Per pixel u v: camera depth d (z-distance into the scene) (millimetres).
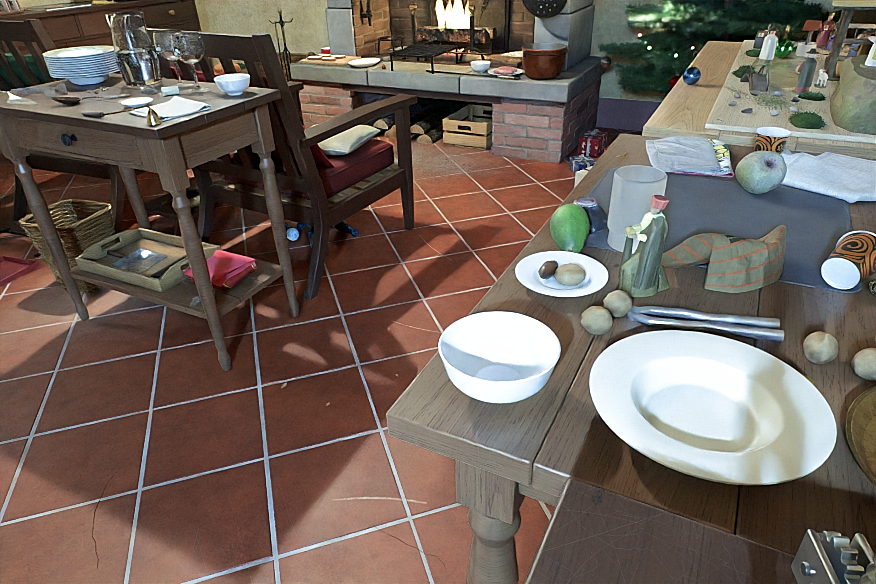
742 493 488
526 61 3254
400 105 2375
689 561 338
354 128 2453
